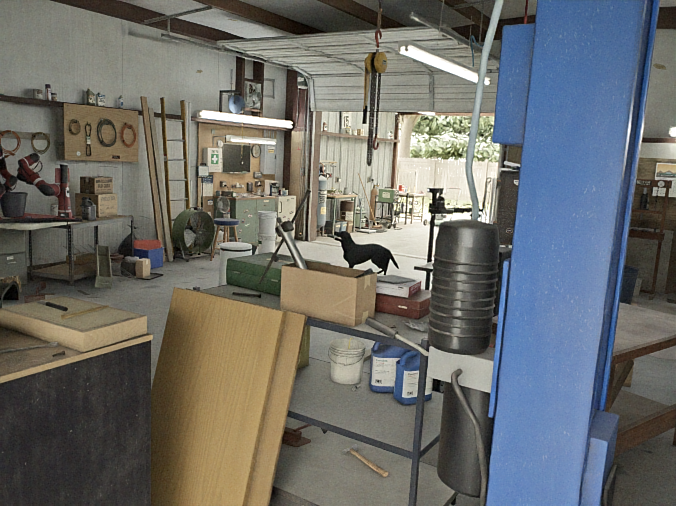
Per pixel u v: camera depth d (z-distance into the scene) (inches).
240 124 415.84
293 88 461.73
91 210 294.56
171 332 115.52
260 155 447.27
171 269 332.43
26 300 252.01
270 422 102.24
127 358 82.12
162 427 112.64
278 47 359.18
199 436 107.88
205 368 109.81
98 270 281.73
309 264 111.06
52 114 308.23
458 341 56.54
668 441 152.98
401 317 106.94
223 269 254.79
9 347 76.71
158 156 350.57
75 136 310.90
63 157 315.77
